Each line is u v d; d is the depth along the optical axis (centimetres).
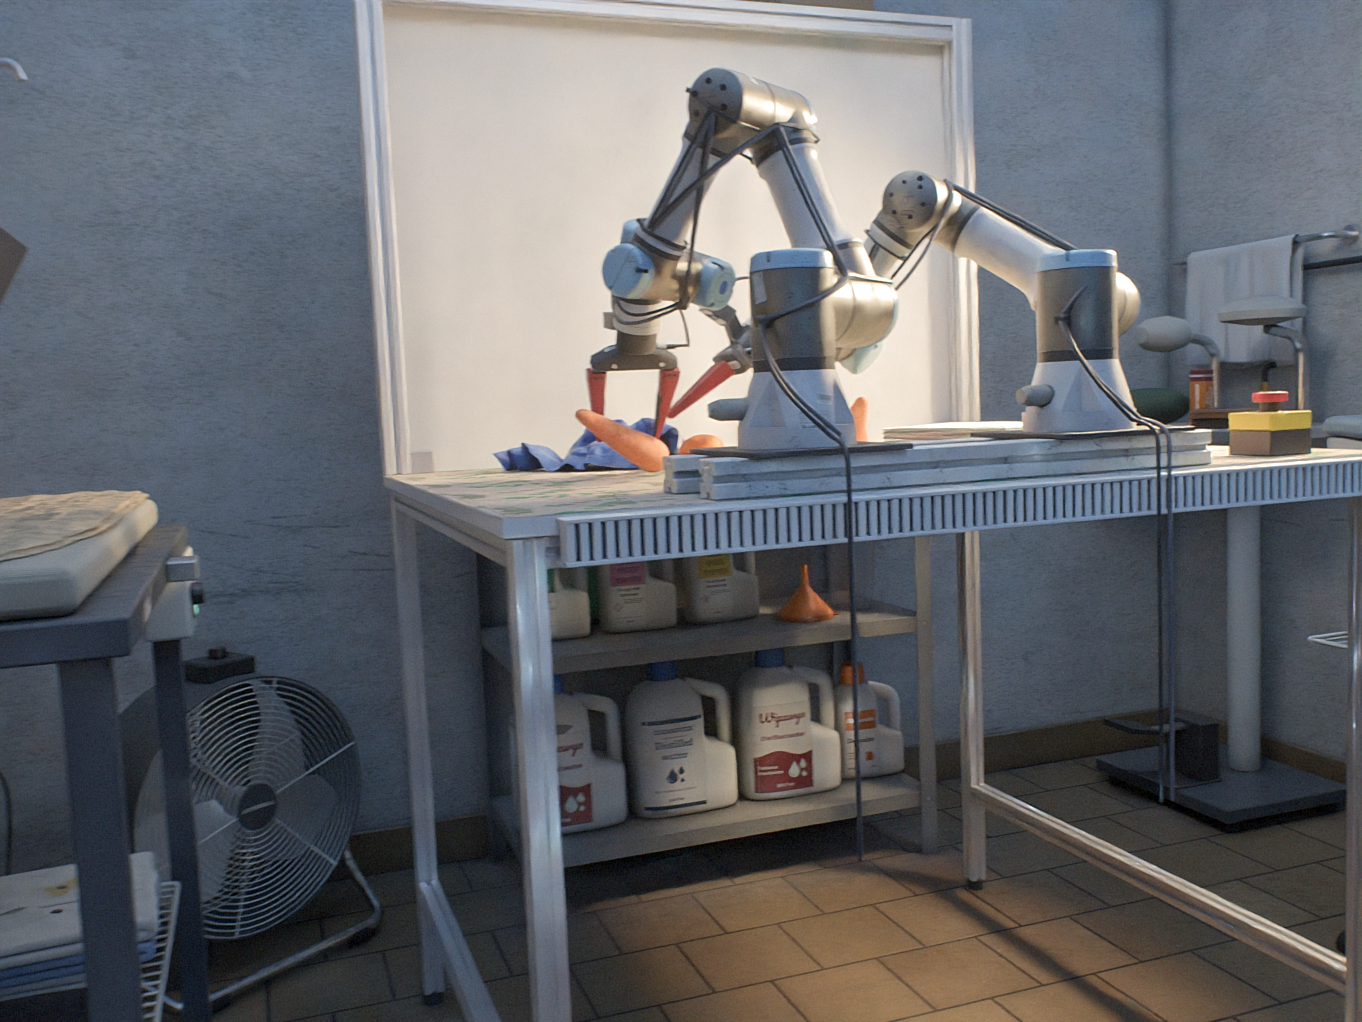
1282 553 293.5
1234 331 291.9
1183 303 318.6
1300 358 270.9
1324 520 281.2
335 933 233.6
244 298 246.1
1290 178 283.5
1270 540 296.7
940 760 308.1
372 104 191.5
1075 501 129.7
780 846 268.9
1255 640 285.3
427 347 200.3
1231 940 214.8
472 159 201.1
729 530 115.9
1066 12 306.6
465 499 136.1
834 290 125.5
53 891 166.8
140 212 238.6
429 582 262.6
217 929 220.1
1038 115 305.9
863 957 214.3
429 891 199.3
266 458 249.6
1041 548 315.2
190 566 145.5
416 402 200.6
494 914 239.3
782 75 219.3
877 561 299.2
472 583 265.8
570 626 246.4
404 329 199.2
